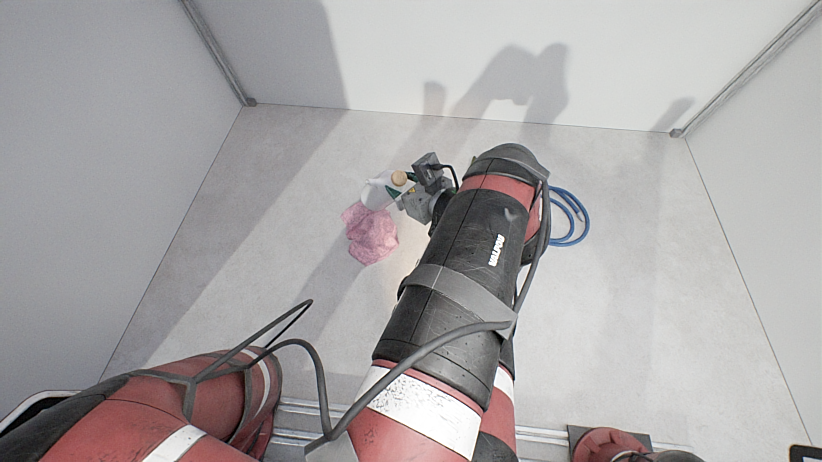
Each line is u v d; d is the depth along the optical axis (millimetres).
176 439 156
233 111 1274
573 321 902
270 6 979
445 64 1091
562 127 1267
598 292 943
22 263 651
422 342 199
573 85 1111
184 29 999
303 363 851
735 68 999
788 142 873
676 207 1086
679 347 868
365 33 1023
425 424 174
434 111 1280
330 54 1103
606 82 1088
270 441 742
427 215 553
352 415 156
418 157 1194
